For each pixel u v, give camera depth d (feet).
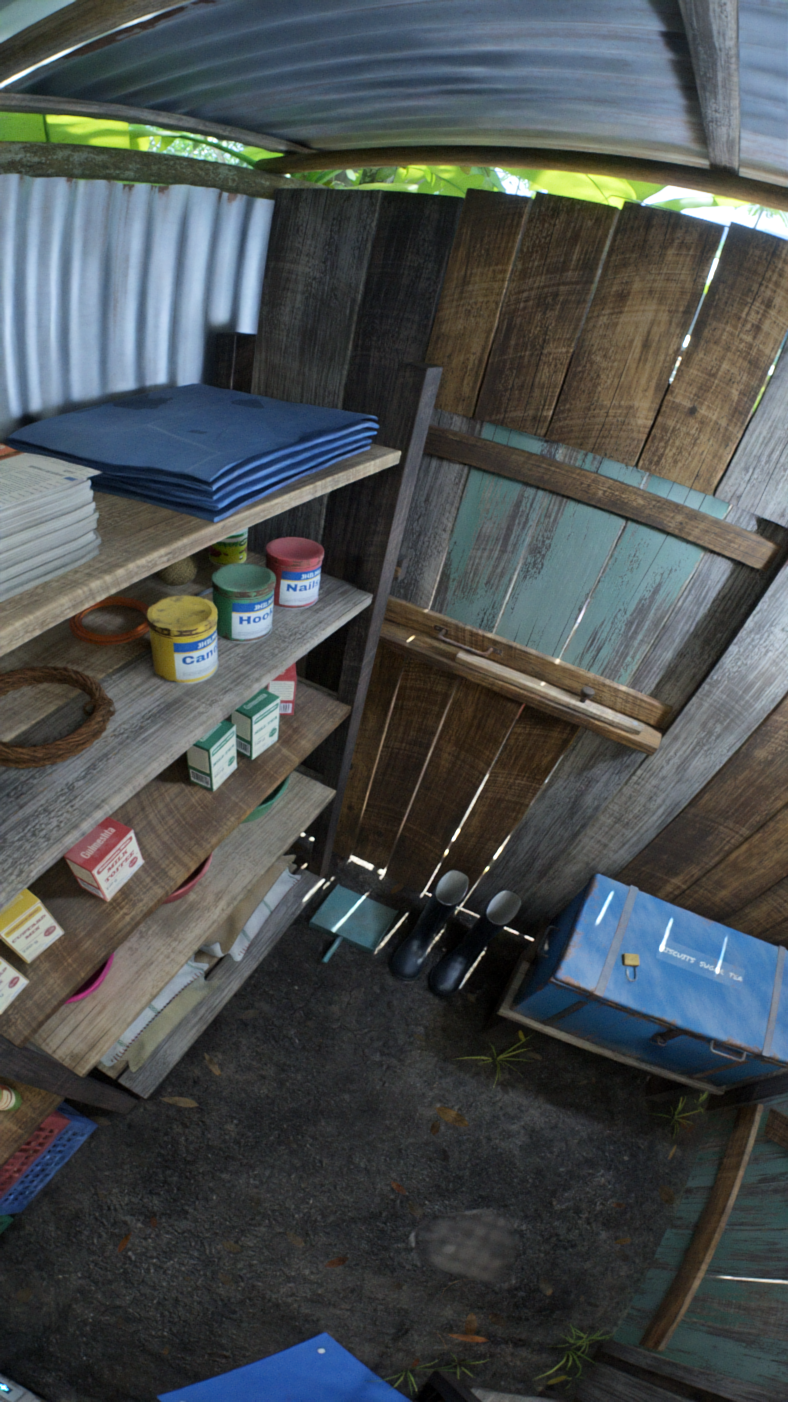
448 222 2.401
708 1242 3.172
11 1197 3.043
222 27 0.849
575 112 1.606
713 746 3.843
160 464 1.962
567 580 3.705
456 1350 2.858
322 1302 3.212
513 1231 3.954
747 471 2.671
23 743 2.390
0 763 2.247
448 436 3.341
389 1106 4.885
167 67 1.140
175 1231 3.564
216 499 2.035
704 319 2.258
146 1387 2.087
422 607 4.341
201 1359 2.490
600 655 3.950
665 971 4.272
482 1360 2.759
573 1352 2.799
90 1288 2.870
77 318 2.210
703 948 4.472
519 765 4.786
